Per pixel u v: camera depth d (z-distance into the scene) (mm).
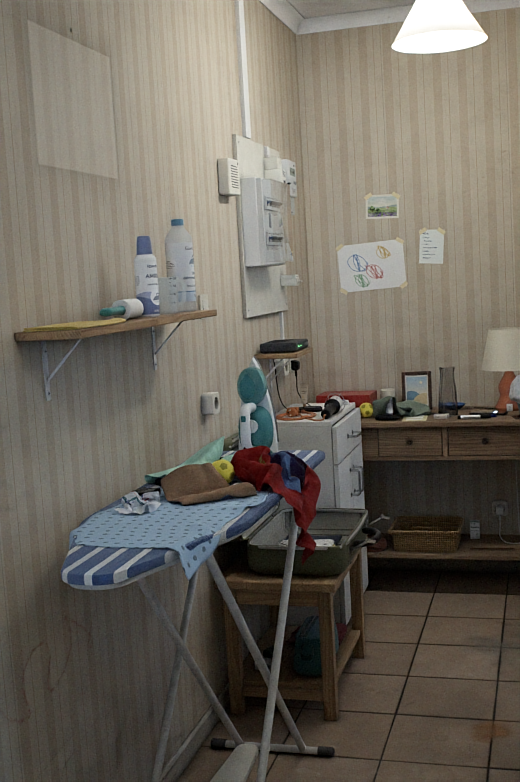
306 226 4516
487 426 3963
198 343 3063
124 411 2511
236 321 3450
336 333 4541
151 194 2721
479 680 3314
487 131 4248
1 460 1936
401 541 4205
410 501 4544
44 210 2129
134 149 2613
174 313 2607
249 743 2914
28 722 2008
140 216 2642
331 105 4416
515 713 3053
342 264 4492
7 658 1937
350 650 3368
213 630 3132
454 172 4307
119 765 2425
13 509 1975
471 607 4028
